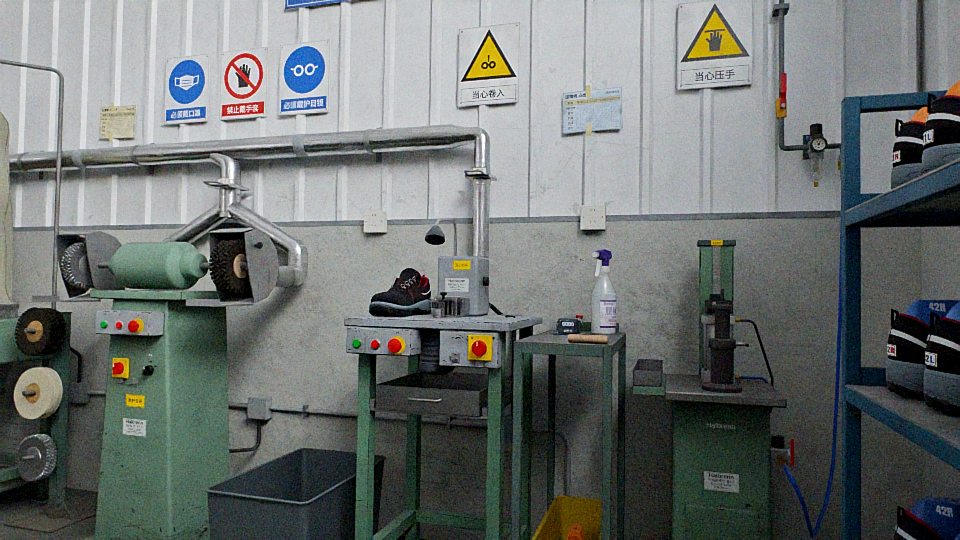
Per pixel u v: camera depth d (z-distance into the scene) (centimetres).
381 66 246.0
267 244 213.0
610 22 219.9
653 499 208.7
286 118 258.3
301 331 250.8
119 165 271.6
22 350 237.6
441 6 239.0
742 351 202.0
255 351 257.0
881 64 194.4
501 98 228.6
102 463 213.9
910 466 187.1
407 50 242.9
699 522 169.2
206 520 220.4
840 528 192.1
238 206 250.9
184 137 271.7
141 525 208.2
